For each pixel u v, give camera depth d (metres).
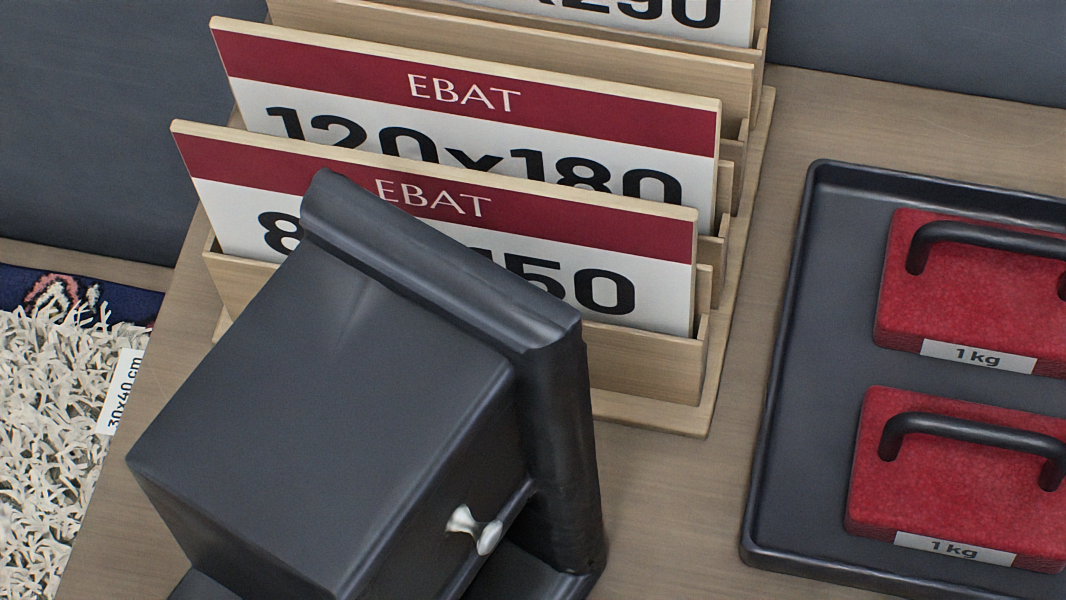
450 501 0.604
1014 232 0.765
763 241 0.844
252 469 0.568
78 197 1.198
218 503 0.563
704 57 0.763
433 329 0.589
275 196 0.719
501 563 0.753
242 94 0.753
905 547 0.768
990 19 0.831
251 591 0.626
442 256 0.578
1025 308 0.792
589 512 0.699
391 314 0.593
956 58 0.862
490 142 0.744
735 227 0.839
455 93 0.717
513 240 0.709
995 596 0.738
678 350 0.750
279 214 0.732
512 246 0.713
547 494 0.676
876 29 0.856
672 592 0.765
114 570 0.777
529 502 0.697
